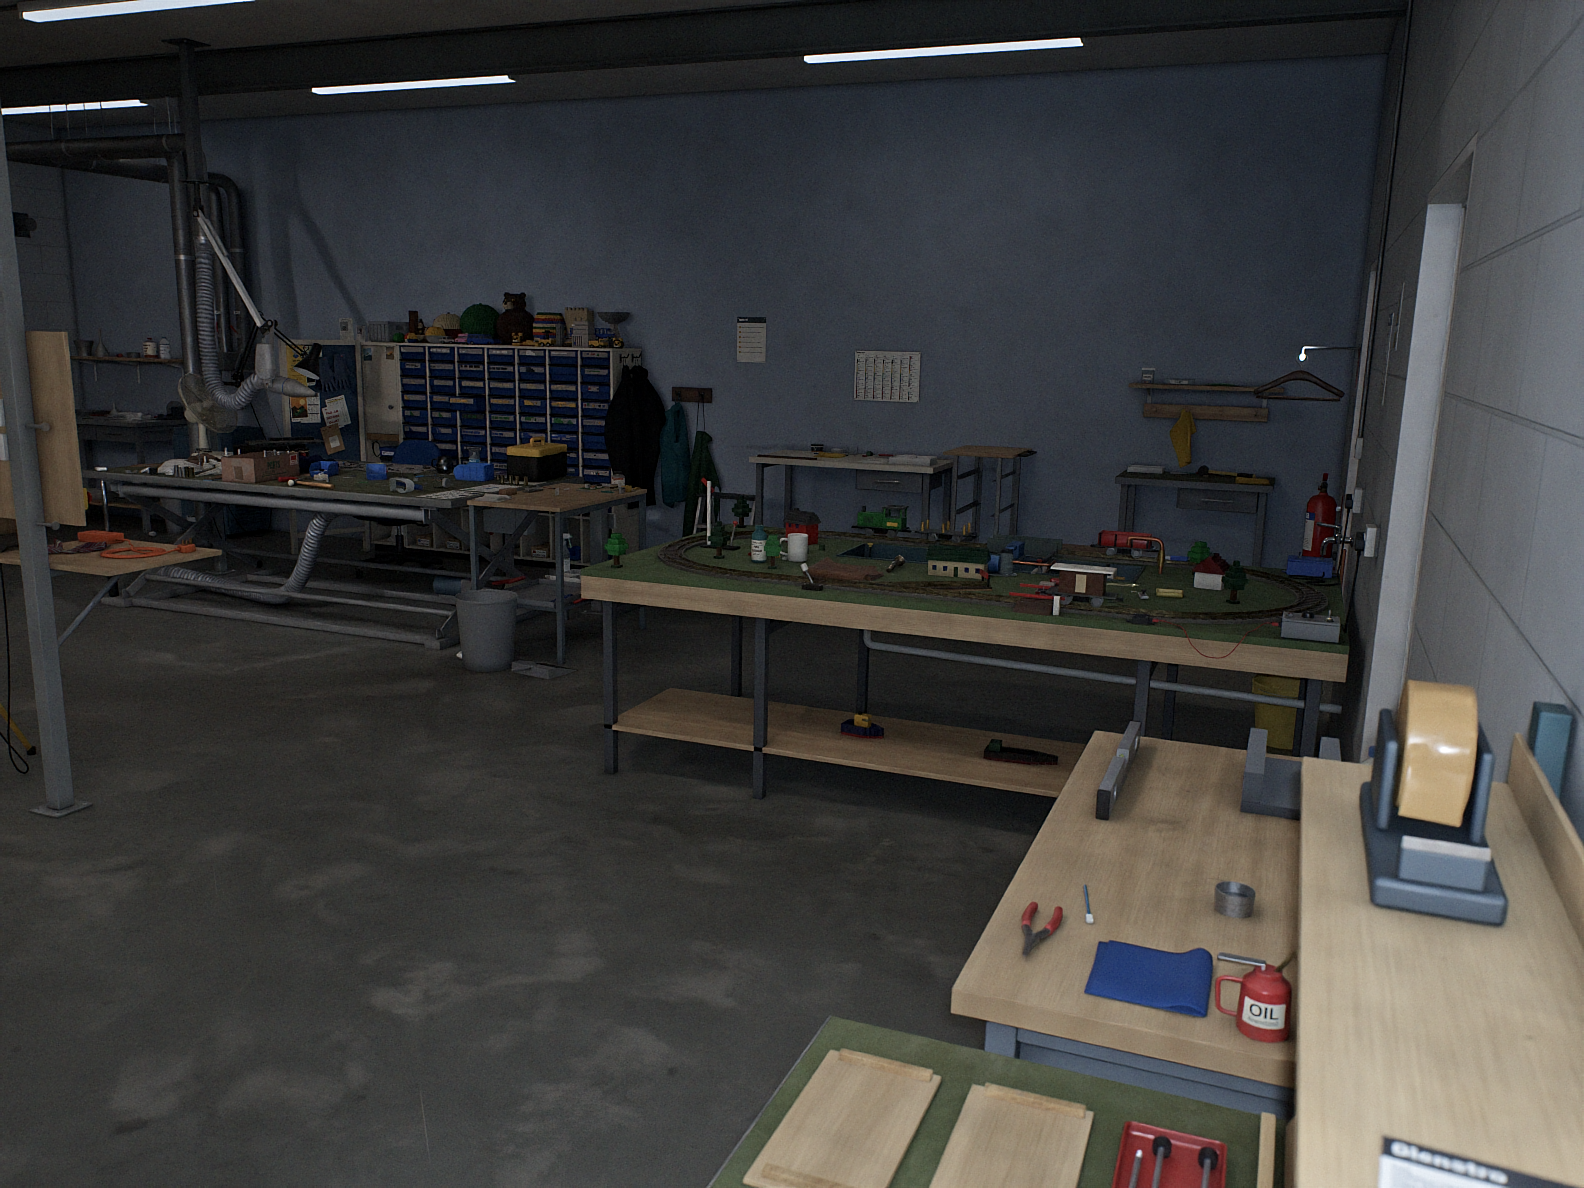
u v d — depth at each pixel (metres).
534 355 8.590
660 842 4.167
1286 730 5.234
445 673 6.147
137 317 10.420
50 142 7.902
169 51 7.312
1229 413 7.348
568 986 3.240
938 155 7.718
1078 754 4.522
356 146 9.297
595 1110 2.728
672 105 8.307
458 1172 2.518
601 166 8.582
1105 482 7.707
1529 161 1.666
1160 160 7.249
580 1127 2.668
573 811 4.419
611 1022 3.076
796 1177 1.192
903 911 3.703
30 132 10.149
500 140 8.837
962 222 7.739
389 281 9.411
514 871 3.920
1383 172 5.866
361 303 9.544
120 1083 2.788
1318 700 3.779
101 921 3.538
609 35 6.364
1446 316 3.236
